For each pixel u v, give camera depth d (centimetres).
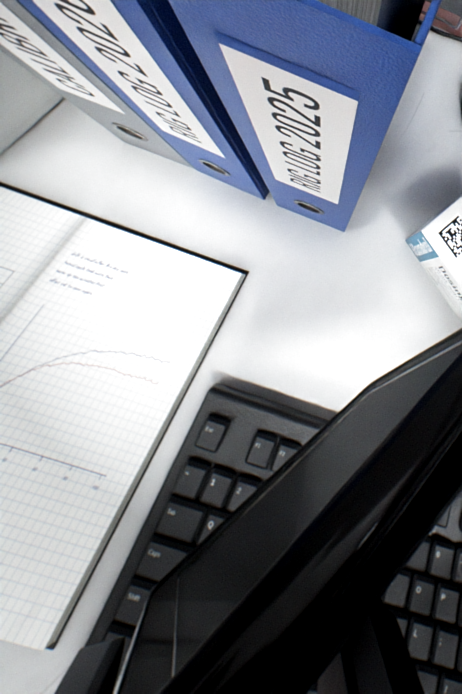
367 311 32.8
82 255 28.5
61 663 20.5
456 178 41.5
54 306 26.8
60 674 20.4
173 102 18.2
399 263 35.5
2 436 23.3
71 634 21.0
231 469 24.6
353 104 11.7
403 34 28.4
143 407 25.6
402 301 33.9
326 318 31.7
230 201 34.3
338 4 12.4
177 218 32.5
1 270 27.0
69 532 22.2
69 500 22.8
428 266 34.2
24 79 29.9
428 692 22.1
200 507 23.2
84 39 15.1
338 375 30.0
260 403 26.6
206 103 17.0
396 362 31.5
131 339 27.2
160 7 11.7
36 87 31.1
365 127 13.0
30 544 21.7
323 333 31.2
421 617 23.5
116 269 28.9
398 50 8.6
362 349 31.3
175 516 22.7
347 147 15.2
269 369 29.1
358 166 17.0
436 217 31.7
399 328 32.8
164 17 12.1
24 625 20.3
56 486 23.0
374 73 9.8
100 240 29.3
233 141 22.0
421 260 35.2
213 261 31.5
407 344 32.4
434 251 30.4
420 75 47.4
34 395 24.5
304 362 29.9
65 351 25.9
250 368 28.8
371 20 12.5
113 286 28.4
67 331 26.4
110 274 28.6
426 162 41.5
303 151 17.7
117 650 6.2
